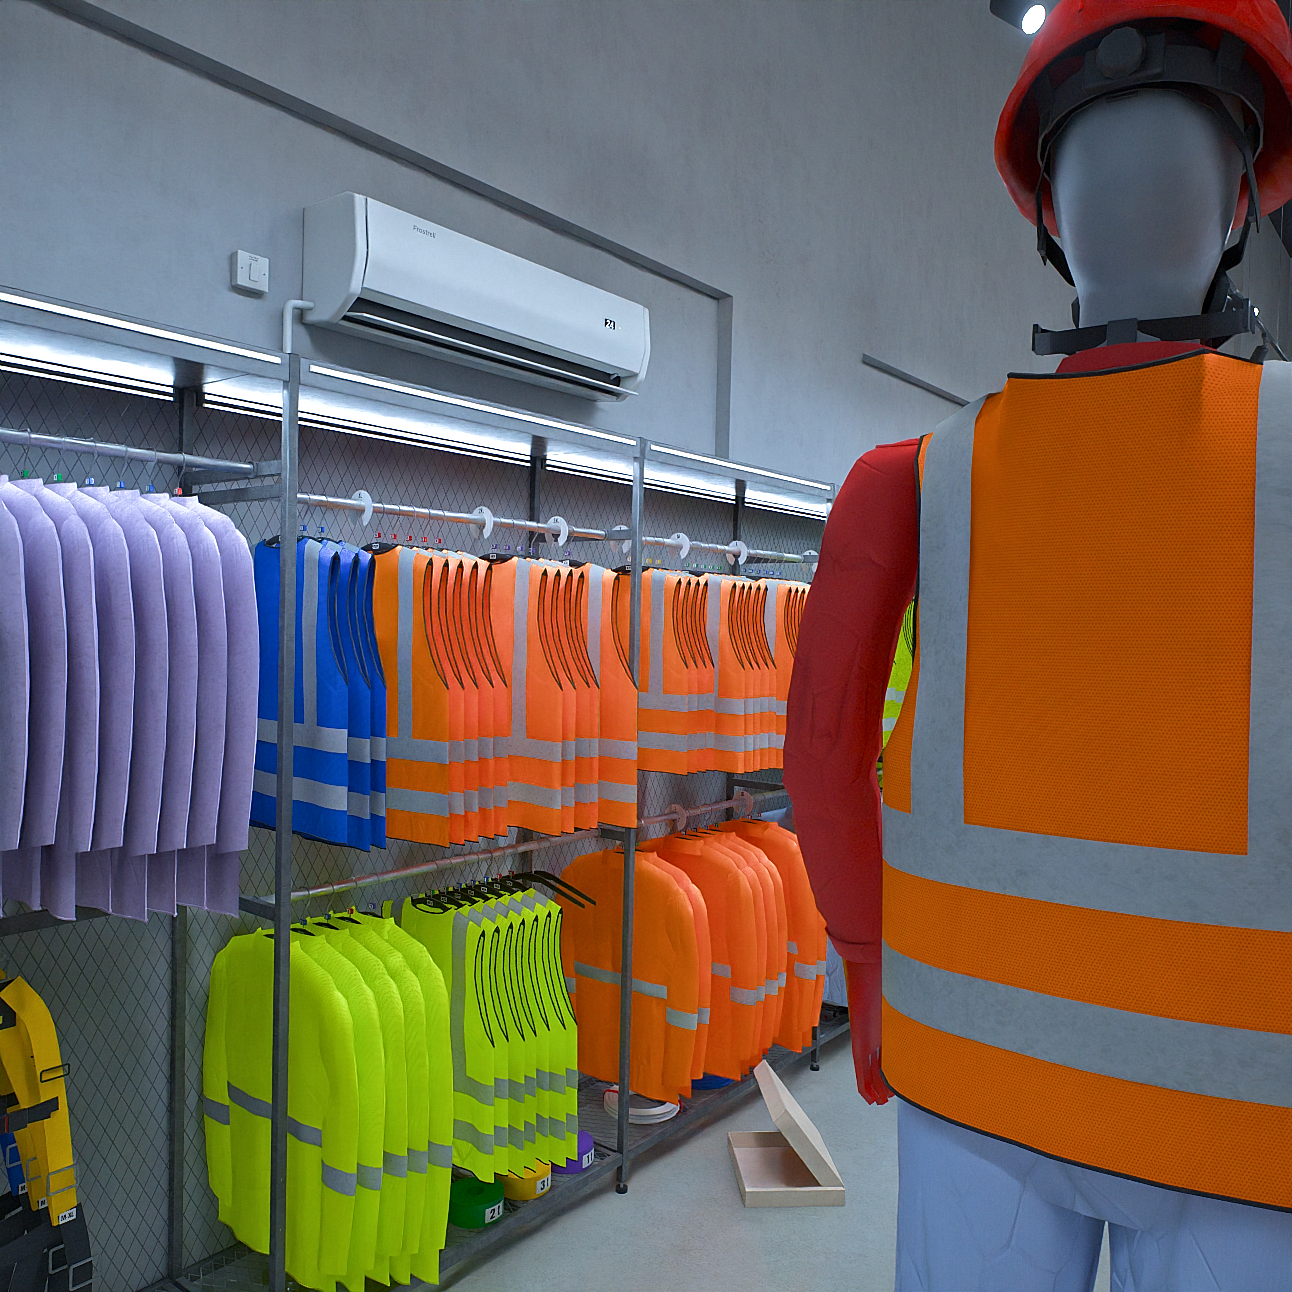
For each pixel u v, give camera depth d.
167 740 1.951
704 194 4.133
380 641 2.549
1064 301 7.743
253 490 2.312
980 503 0.835
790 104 4.600
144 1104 2.515
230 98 2.671
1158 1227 0.794
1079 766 0.781
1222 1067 0.739
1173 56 0.778
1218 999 0.740
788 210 4.617
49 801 1.756
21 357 2.213
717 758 3.485
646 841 3.698
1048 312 7.481
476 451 3.204
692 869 3.558
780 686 3.734
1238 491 0.733
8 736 1.710
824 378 4.911
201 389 2.490
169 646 1.956
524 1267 2.817
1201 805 0.739
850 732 1.005
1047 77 0.844
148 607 1.886
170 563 1.937
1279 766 0.719
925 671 0.884
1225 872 0.734
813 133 4.759
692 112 4.055
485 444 3.181
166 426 2.501
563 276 3.305
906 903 0.891
